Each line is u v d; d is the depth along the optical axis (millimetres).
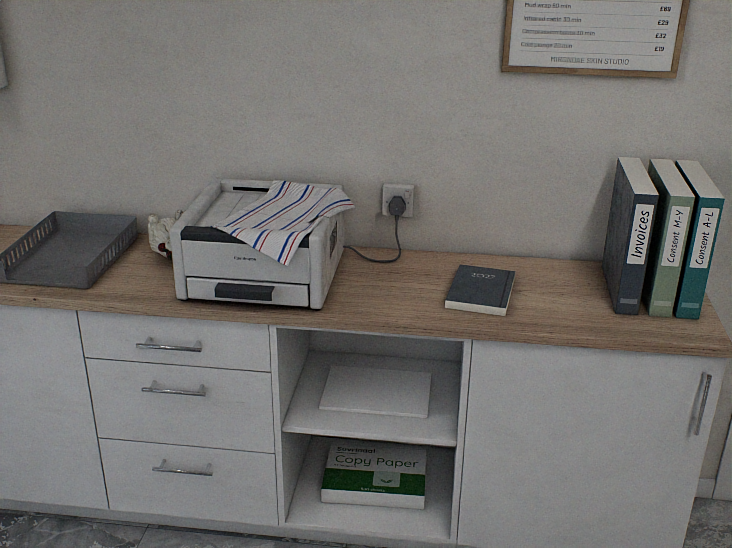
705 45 2043
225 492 2317
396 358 2513
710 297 2334
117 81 2272
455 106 2186
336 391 2337
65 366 2192
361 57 2160
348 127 2248
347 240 2397
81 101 2311
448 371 2452
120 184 2409
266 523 2349
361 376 2406
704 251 1942
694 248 1942
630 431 2062
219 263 2003
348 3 2105
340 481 2421
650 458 2090
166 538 2442
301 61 2185
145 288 2134
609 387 2014
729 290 2318
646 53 2055
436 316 2019
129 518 2496
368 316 2016
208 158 2338
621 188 2064
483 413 2093
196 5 2154
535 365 2013
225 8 2149
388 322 1991
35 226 2325
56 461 2345
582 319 2014
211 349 2110
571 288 2162
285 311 2033
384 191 2277
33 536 2443
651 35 2035
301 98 2229
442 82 2163
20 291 2111
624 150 2182
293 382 2329
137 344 2081
